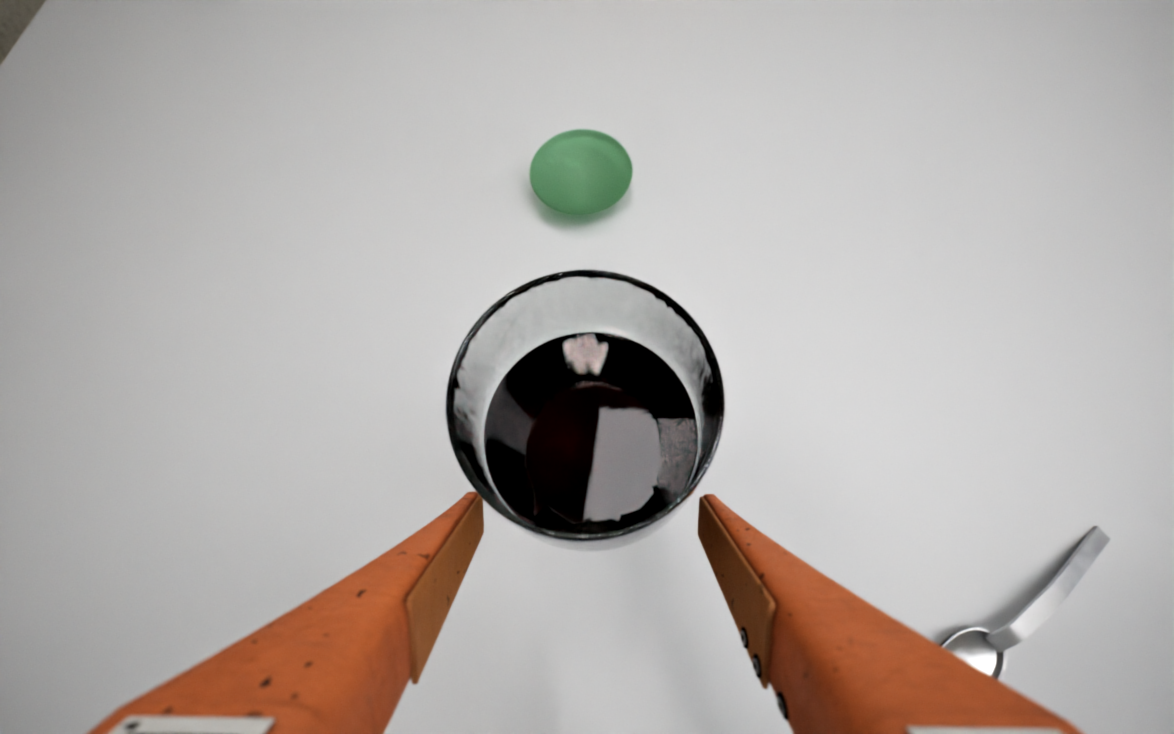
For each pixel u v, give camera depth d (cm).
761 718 22.8
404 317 30.0
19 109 36.7
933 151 32.5
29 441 28.4
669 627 24.1
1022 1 36.5
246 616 25.0
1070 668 22.9
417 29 37.8
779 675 7.3
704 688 23.2
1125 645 23.2
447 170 33.4
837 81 34.7
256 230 32.4
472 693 23.5
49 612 25.4
